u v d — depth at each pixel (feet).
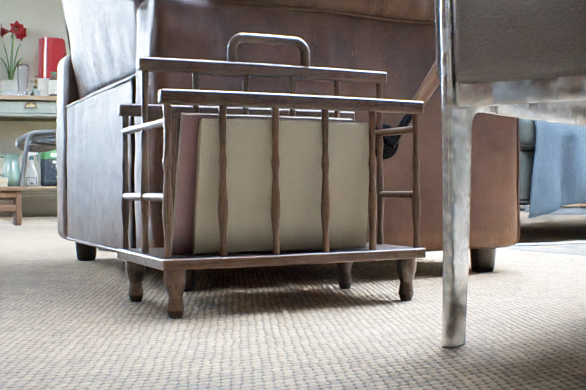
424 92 5.384
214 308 4.278
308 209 4.329
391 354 3.052
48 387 2.500
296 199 4.289
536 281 5.320
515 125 5.966
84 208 6.269
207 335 3.479
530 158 9.041
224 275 5.925
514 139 5.953
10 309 4.148
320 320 3.876
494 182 5.871
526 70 2.901
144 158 4.200
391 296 4.712
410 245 5.565
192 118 4.010
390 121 5.456
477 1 3.017
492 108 3.334
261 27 5.052
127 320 3.862
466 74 3.080
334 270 6.251
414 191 4.507
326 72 4.643
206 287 5.199
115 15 5.542
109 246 5.647
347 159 4.385
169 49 4.801
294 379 2.662
